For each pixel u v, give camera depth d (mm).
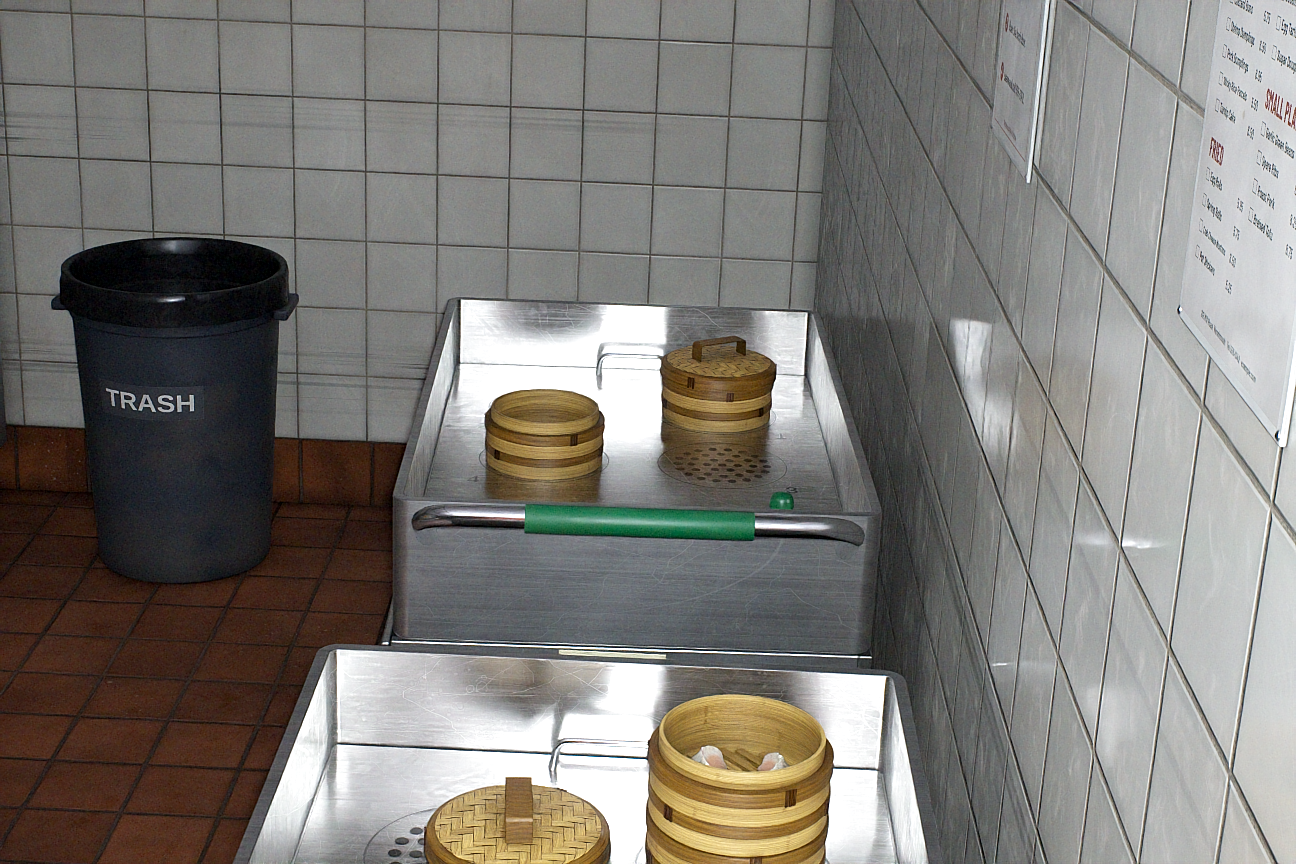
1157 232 1308
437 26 4253
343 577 4243
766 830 1653
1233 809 1077
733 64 4264
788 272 4411
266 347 4118
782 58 4257
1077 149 1583
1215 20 1189
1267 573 1037
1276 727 1010
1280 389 1015
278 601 4120
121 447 4076
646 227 4385
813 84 4274
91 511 4519
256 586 4184
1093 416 1477
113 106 4326
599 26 4245
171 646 3911
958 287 2205
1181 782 1185
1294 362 998
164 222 4408
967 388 2103
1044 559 1639
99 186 4385
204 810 3353
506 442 2591
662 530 2151
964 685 2029
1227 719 1096
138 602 4089
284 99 4312
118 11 4259
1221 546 1124
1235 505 1100
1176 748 1200
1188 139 1239
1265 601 1038
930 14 2572
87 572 4214
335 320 4472
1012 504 1800
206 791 3410
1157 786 1240
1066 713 1523
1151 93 1342
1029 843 1645
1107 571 1407
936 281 2391
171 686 3757
